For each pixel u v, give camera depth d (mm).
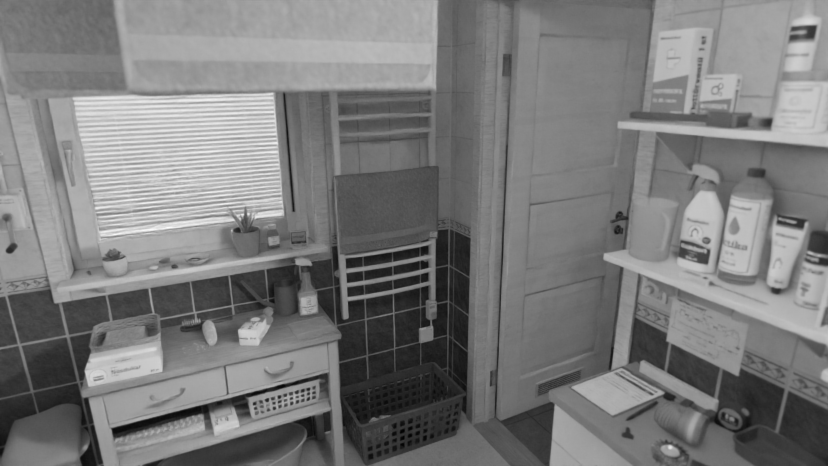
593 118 2385
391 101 2153
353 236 2233
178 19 716
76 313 1933
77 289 1827
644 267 1290
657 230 1453
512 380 2581
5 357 1869
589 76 2307
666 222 1423
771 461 1158
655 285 1388
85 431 1936
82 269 1981
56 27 1002
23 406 1937
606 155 2487
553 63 2195
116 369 1699
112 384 1692
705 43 1205
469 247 2411
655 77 1281
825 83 907
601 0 2601
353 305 2441
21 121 1698
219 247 2201
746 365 1272
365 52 842
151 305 2042
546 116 2252
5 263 1793
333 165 2139
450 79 2349
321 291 2349
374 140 2268
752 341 1250
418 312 2616
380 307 2510
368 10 826
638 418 1320
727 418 1261
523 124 2198
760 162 1176
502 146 2234
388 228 2286
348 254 2266
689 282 1190
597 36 2266
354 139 2227
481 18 2054
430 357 2728
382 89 871
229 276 2148
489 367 2532
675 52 1226
